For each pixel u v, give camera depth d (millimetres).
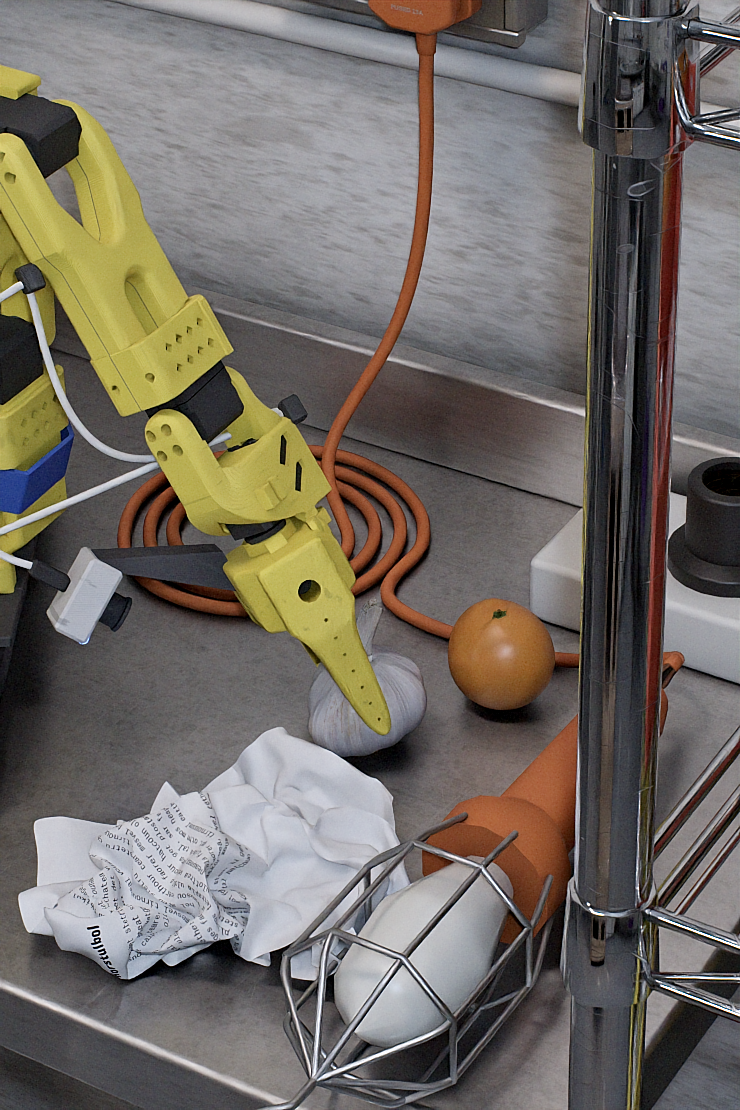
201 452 1181
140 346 1165
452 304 1454
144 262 1186
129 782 1251
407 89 1399
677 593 1303
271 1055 1105
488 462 1446
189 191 1512
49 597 1374
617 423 769
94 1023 1124
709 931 864
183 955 1149
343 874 1162
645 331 753
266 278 1514
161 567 1222
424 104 1336
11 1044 1161
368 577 1371
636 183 727
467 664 1265
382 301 1478
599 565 799
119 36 1483
